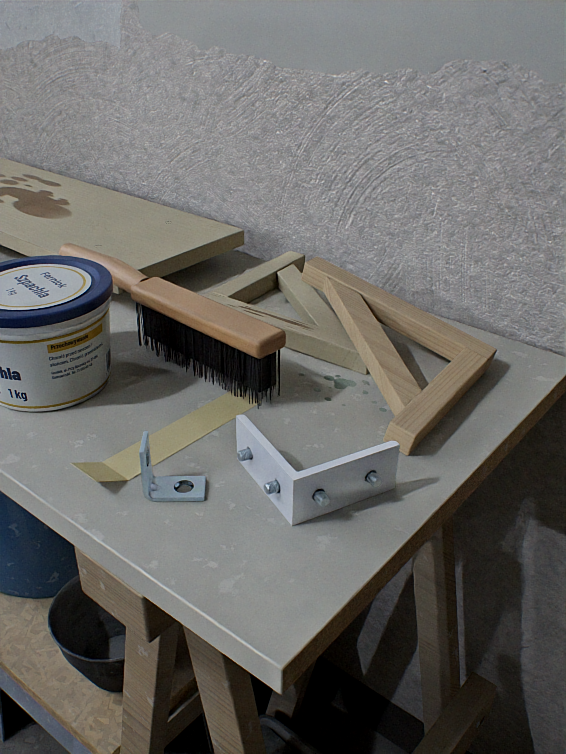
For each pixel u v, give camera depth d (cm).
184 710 83.1
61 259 61.9
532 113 62.0
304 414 58.0
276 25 74.2
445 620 79.2
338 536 46.2
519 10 58.8
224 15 77.9
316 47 72.4
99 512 47.9
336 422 57.1
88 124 100.1
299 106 76.9
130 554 44.6
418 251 74.6
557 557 78.1
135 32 87.8
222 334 57.4
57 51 98.3
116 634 88.2
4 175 100.6
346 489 47.9
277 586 42.5
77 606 85.1
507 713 92.3
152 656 59.2
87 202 90.3
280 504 47.8
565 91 59.5
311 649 39.7
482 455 53.5
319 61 73.0
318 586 42.6
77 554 48.6
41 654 86.3
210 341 59.9
